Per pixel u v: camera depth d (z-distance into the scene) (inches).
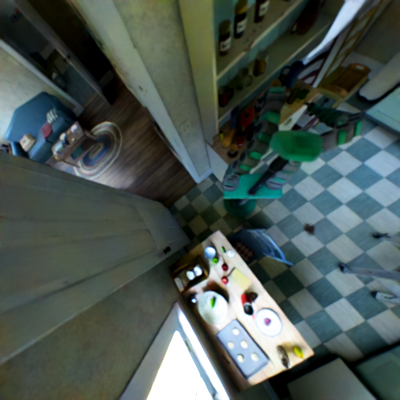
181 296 50.03
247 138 46.43
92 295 20.00
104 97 121.50
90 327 23.06
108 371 21.38
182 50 24.93
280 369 38.48
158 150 101.64
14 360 15.62
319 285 61.11
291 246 66.71
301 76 57.80
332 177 66.35
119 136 116.69
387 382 44.09
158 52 23.11
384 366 47.12
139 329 29.61
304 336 59.78
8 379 14.64
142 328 30.30
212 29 18.45
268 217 71.88
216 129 38.05
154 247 43.86
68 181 33.79
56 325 15.14
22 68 99.74
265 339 40.62
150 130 107.40
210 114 34.99
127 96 122.66
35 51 178.20
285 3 23.05
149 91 26.61
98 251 26.11
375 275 47.42
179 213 87.83
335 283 59.61
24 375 15.53
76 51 108.02
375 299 55.16
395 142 61.43
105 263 25.58
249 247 56.62
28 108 112.67
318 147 15.53
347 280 58.61
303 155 15.17
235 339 42.83
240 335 42.60
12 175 22.57
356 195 62.45
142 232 44.35
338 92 55.56
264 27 23.50
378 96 64.26
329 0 30.00
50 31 94.37
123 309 29.58
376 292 54.41
